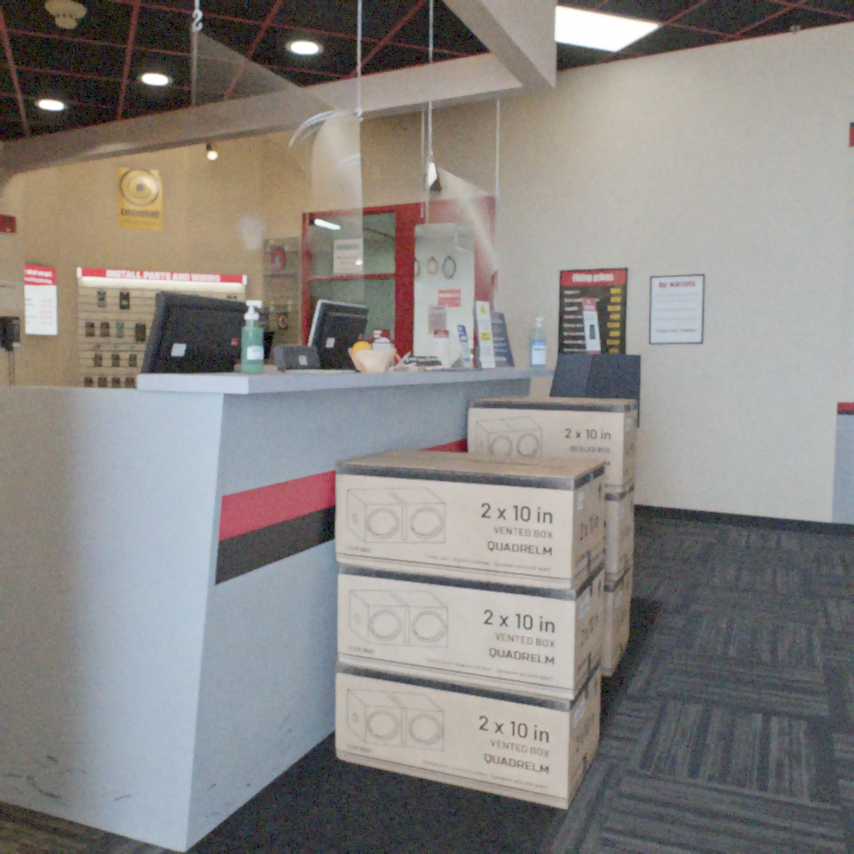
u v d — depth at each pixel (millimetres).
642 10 6014
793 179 6420
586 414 3501
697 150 6749
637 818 2412
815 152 6337
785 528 6581
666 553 5761
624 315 7090
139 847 2242
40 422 2321
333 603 2806
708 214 6735
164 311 2352
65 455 2293
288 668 2588
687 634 4049
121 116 5936
